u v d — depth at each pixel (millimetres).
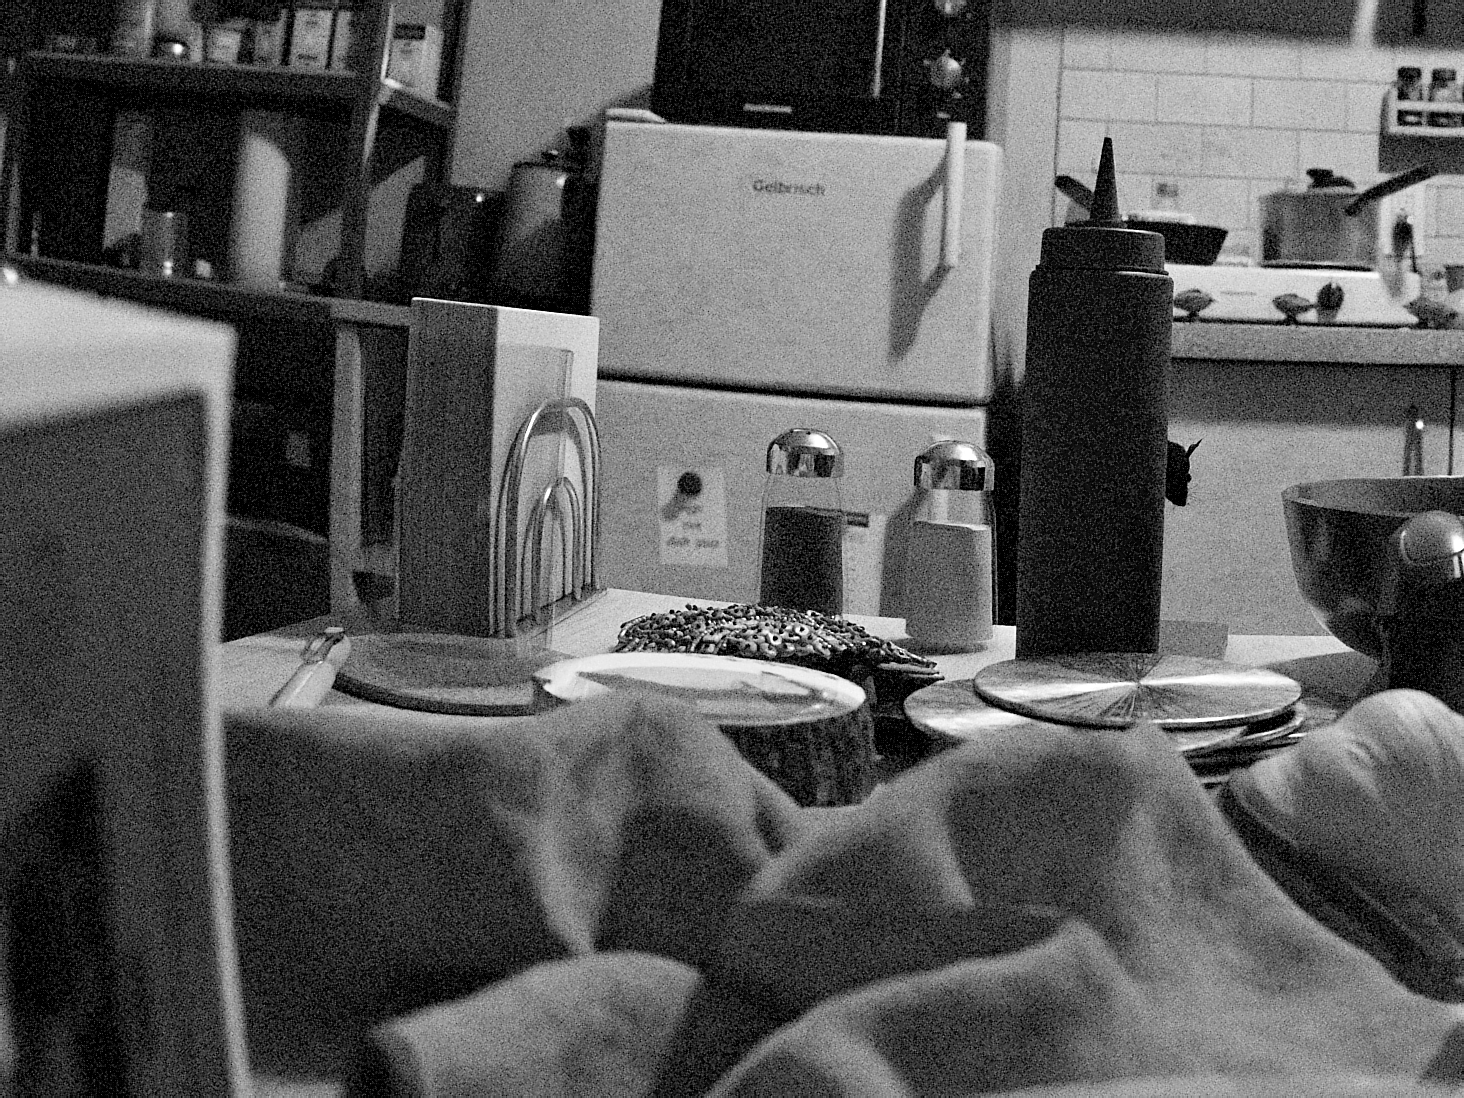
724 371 1738
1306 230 1960
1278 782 283
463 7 2351
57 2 2351
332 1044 169
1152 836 250
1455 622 373
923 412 1744
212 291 1952
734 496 1711
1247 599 1732
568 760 210
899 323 1761
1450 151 2432
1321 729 294
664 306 1749
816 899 198
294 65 2047
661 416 1723
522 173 1971
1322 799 276
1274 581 1738
